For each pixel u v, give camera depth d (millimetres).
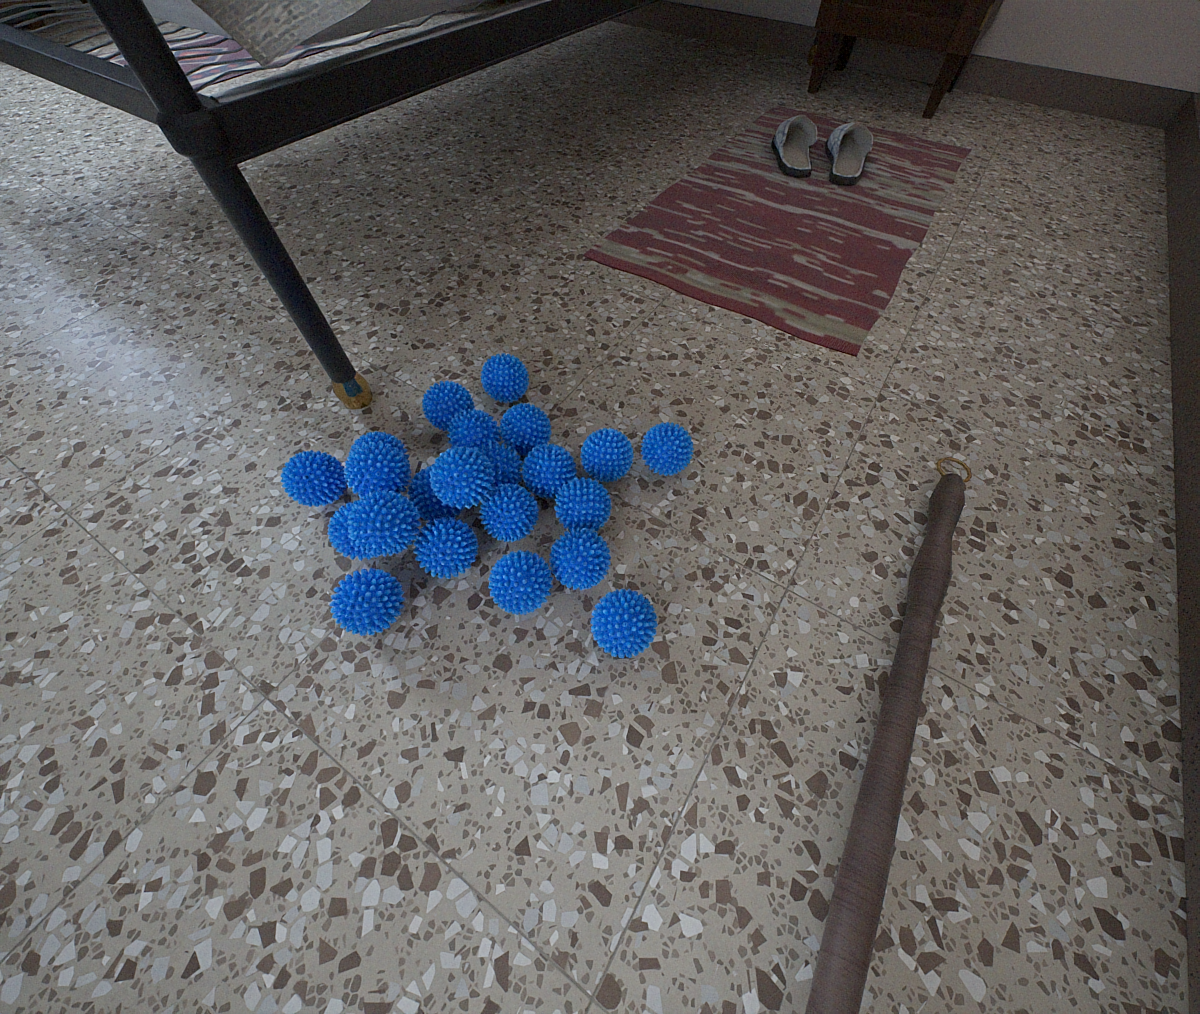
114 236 929
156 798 417
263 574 537
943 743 451
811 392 715
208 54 499
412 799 419
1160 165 1190
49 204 994
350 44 526
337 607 456
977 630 513
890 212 1022
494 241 940
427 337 773
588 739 448
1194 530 560
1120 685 483
